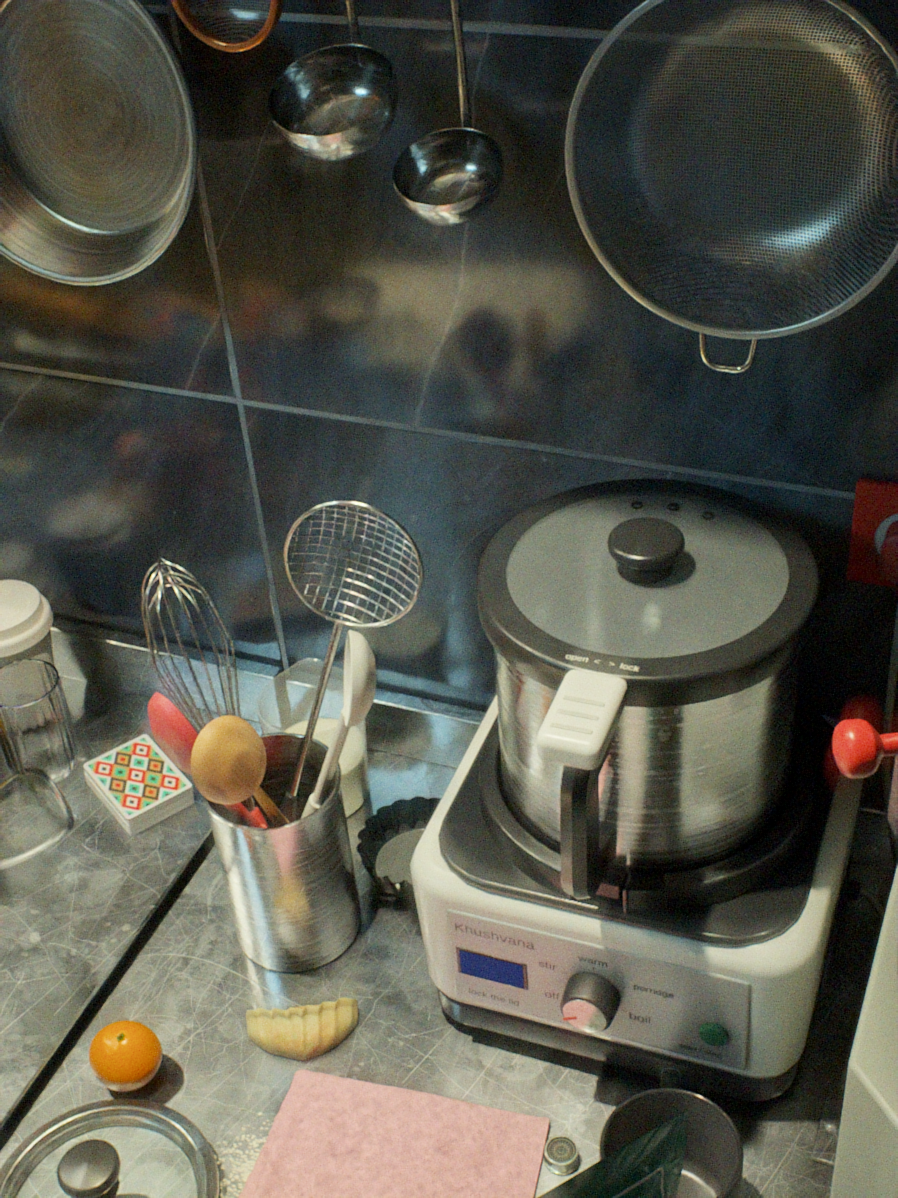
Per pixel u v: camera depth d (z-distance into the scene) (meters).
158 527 1.369
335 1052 1.145
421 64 1.012
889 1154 0.842
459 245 1.081
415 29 0.999
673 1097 1.010
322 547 1.306
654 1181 0.847
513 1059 1.129
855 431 1.048
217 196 1.135
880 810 1.216
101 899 1.282
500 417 1.155
